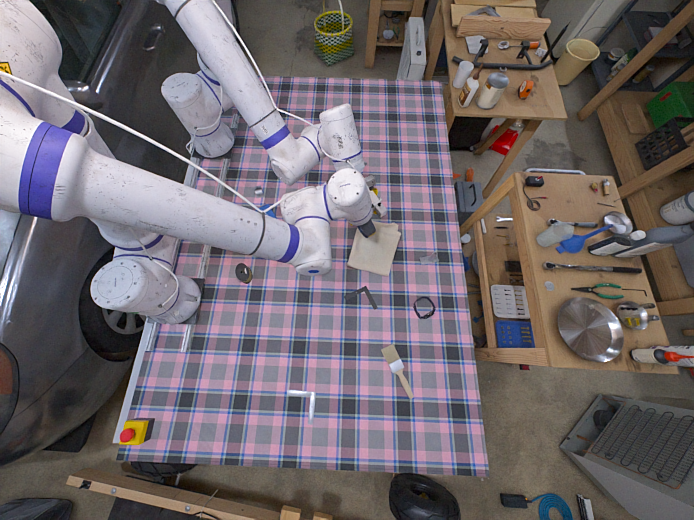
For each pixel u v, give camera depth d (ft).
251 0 9.397
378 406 2.975
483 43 4.678
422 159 4.095
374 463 2.799
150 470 3.881
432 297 3.384
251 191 3.901
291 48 8.574
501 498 4.669
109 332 4.239
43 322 3.322
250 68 2.148
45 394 3.401
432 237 3.661
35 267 3.258
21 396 3.194
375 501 4.688
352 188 1.990
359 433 2.889
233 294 3.394
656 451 3.746
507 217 4.705
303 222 2.133
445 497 4.120
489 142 6.574
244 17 9.087
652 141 6.401
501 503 4.665
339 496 4.711
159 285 2.629
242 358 3.140
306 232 2.016
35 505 4.474
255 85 2.182
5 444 3.261
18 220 3.196
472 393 3.020
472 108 4.463
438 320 3.289
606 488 4.478
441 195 3.883
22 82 0.969
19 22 1.044
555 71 7.831
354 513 4.632
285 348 3.178
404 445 2.853
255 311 3.323
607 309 2.930
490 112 4.434
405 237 3.660
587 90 7.976
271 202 3.840
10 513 4.234
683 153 5.164
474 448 2.844
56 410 3.591
